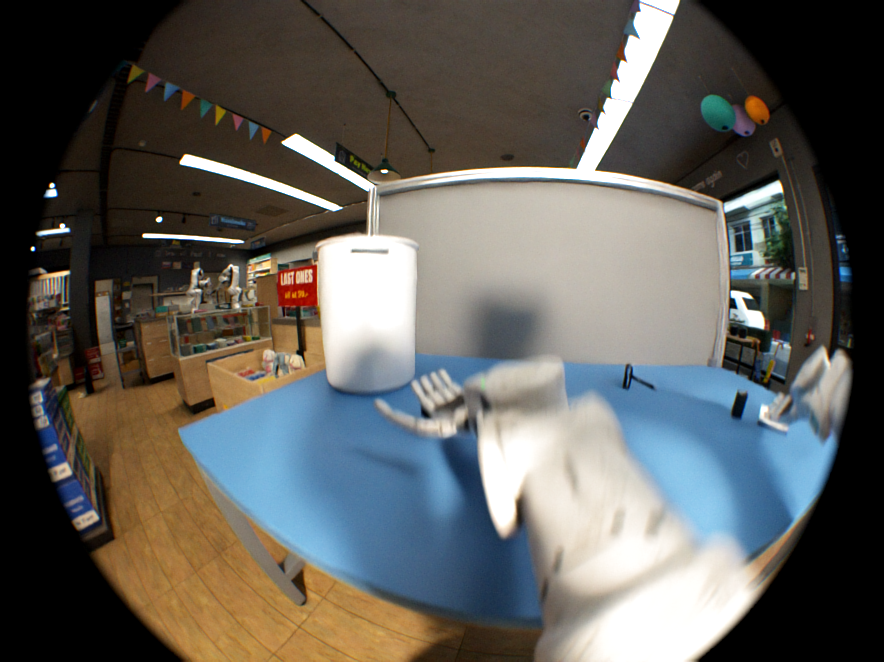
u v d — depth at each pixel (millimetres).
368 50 1029
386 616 439
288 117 1642
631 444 319
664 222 641
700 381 505
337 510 228
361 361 562
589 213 742
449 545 191
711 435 255
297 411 468
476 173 809
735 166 850
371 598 508
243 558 501
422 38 960
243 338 2242
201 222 3642
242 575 418
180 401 1619
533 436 142
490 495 123
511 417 197
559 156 2592
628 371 696
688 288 643
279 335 1365
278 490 238
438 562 170
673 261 654
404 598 129
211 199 2838
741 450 172
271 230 5619
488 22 771
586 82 1169
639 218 678
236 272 2798
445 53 1128
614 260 740
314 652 222
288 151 2287
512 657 256
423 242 946
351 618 405
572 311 817
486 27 823
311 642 259
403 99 1718
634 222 688
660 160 1881
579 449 118
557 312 835
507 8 611
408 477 303
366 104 1732
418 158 2969
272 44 665
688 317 658
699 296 627
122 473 438
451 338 968
